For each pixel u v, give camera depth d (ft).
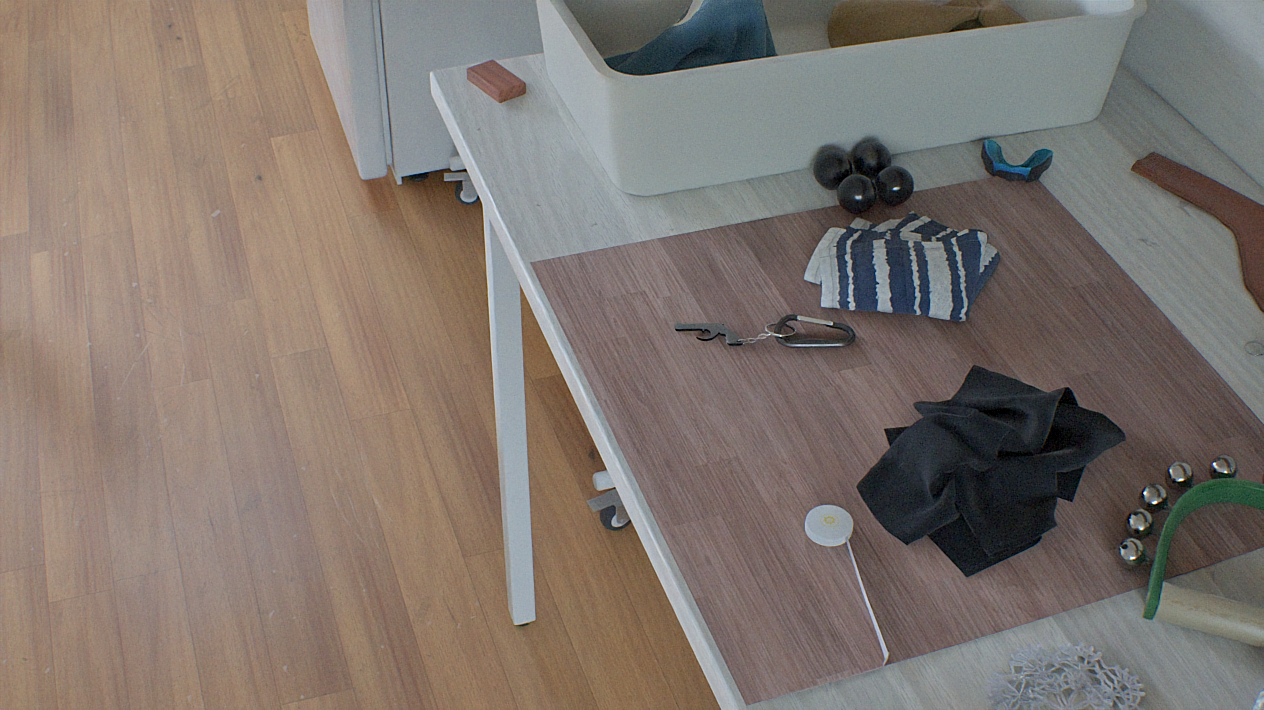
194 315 8.199
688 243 4.231
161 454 7.357
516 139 4.645
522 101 4.821
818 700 3.046
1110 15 4.462
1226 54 4.565
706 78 4.157
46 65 10.392
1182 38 4.767
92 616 6.548
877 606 3.232
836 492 3.495
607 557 6.894
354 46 8.387
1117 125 4.786
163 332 8.084
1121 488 3.508
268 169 9.314
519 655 6.453
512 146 4.615
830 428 3.661
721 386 3.774
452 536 6.979
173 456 7.348
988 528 3.357
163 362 7.893
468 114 4.758
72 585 6.684
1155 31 4.901
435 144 8.967
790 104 4.321
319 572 6.792
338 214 8.940
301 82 10.142
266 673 6.342
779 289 4.077
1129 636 3.168
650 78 4.088
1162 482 3.524
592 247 4.219
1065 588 3.270
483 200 4.500
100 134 9.652
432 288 8.398
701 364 3.837
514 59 5.032
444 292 8.371
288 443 7.435
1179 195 4.448
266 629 6.528
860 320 3.980
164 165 9.356
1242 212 4.395
